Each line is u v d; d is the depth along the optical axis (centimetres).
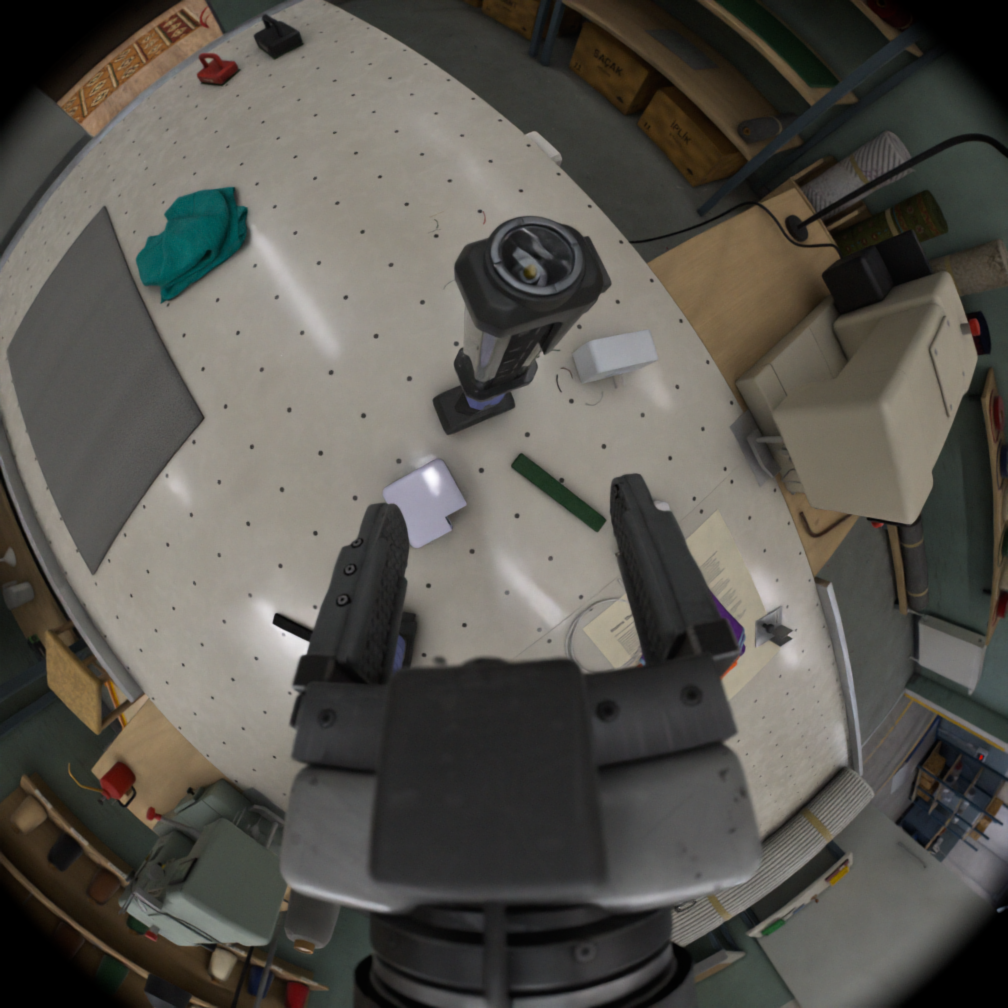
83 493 37.2
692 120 93.1
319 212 39.0
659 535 11.0
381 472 45.1
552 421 47.1
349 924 129.4
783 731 62.8
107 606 40.4
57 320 31.5
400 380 44.0
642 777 5.3
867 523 158.8
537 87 106.6
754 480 52.5
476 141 40.2
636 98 101.8
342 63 33.7
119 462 38.2
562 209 43.5
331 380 42.7
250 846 36.6
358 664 9.4
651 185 120.1
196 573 42.7
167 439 39.4
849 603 164.0
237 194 36.0
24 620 80.5
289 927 35.6
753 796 65.4
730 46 67.3
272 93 32.8
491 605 49.0
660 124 105.7
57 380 33.4
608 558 50.5
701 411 49.8
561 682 5.0
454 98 38.3
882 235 76.9
